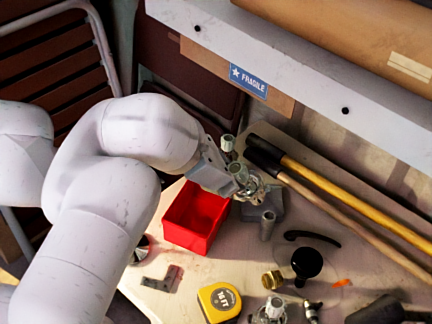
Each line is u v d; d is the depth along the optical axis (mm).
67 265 411
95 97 1390
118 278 445
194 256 1000
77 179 475
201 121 1502
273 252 1018
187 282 958
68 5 1208
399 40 648
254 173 811
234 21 812
